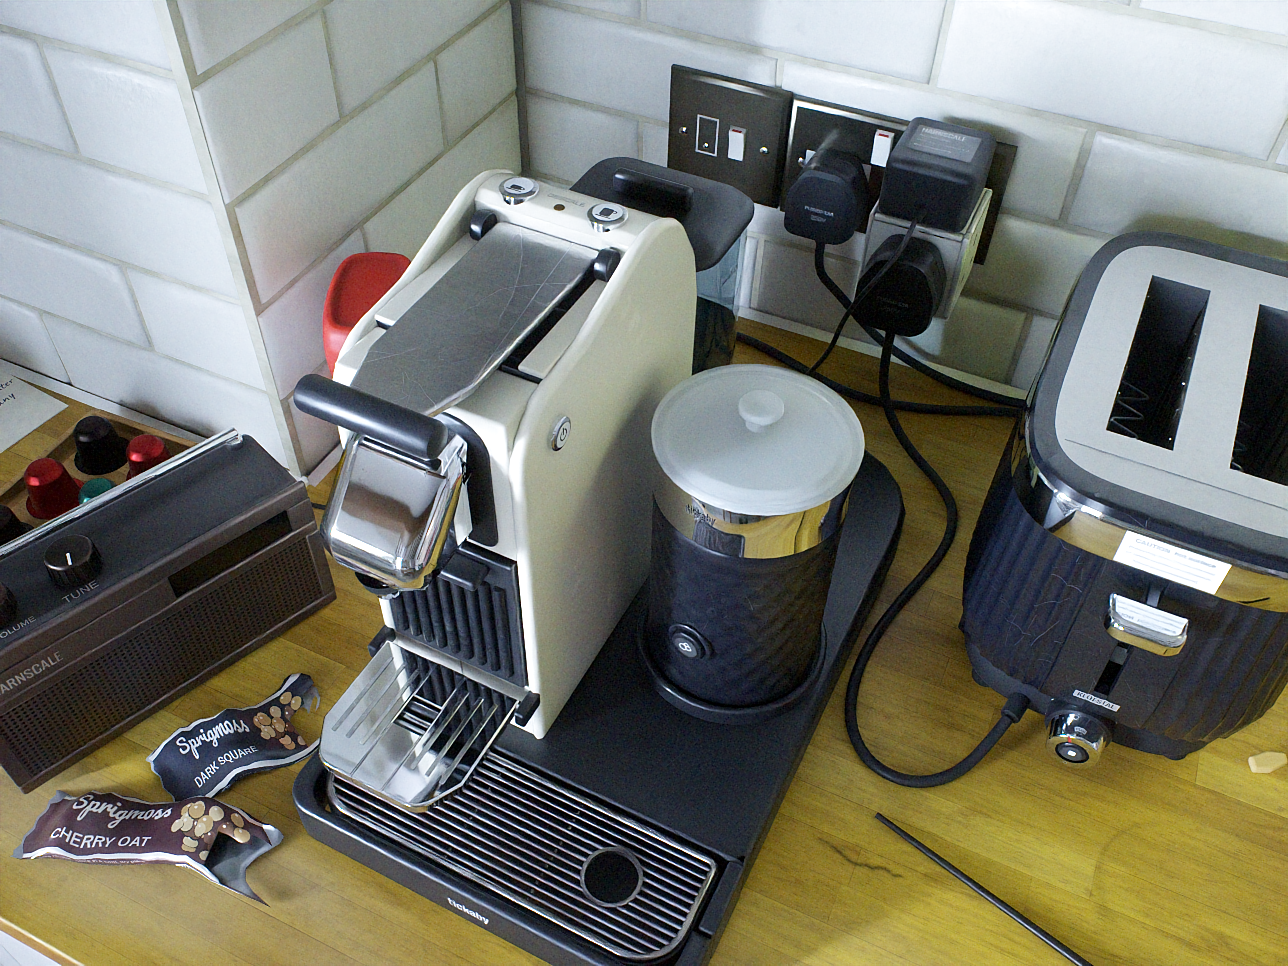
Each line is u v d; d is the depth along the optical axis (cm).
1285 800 60.0
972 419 80.2
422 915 54.8
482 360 43.1
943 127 68.2
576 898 51.9
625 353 49.1
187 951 53.4
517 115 84.4
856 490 70.1
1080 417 54.1
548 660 53.8
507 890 52.1
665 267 50.0
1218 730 56.1
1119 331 58.8
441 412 41.6
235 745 59.5
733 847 53.7
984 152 66.4
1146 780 60.6
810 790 59.8
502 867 52.9
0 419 78.1
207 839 56.0
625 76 78.8
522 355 44.6
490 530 46.8
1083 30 64.0
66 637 54.6
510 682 54.7
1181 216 68.6
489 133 81.3
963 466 76.9
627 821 54.5
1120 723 59.4
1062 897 56.1
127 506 58.9
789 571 50.7
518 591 50.0
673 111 78.1
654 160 82.4
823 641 60.8
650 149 81.9
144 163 60.1
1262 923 55.3
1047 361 57.3
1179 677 54.0
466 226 49.9
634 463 55.4
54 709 57.0
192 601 59.2
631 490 56.4
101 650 56.6
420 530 43.1
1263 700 54.3
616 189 58.3
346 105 65.7
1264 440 61.8
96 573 55.5
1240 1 59.8
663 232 48.3
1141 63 63.9
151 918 54.4
